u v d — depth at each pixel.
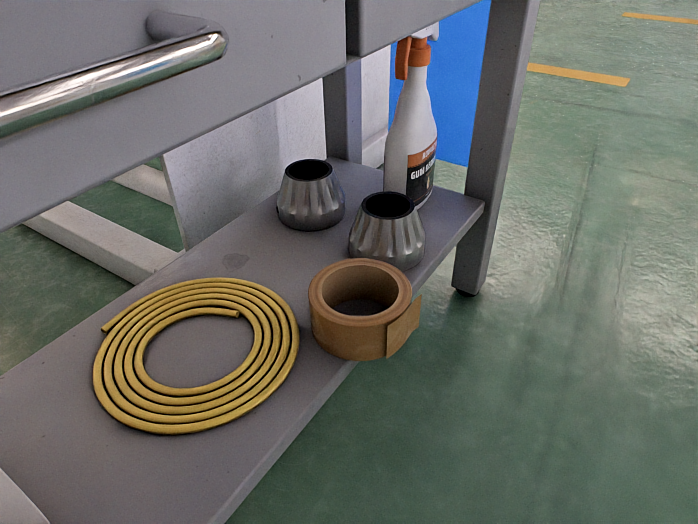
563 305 0.811
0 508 0.304
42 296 0.847
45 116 0.115
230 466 0.398
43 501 0.378
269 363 0.471
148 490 0.384
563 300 0.820
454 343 0.750
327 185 0.640
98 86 0.123
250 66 0.215
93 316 0.535
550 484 0.578
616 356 0.726
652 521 0.544
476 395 0.676
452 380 0.697
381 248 0.566
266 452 0.407
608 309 0.802
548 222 0.998
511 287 0.847
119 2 0.159
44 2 0.141
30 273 0.897
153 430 0.418
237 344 0.500
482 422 0.644
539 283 0.854
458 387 0.687
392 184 0.654
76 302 0.834
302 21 0.232
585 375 0.700
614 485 0.576
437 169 1.178
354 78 0.746
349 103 0.757
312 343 0.500
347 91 0.742
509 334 0.763
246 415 0.435
